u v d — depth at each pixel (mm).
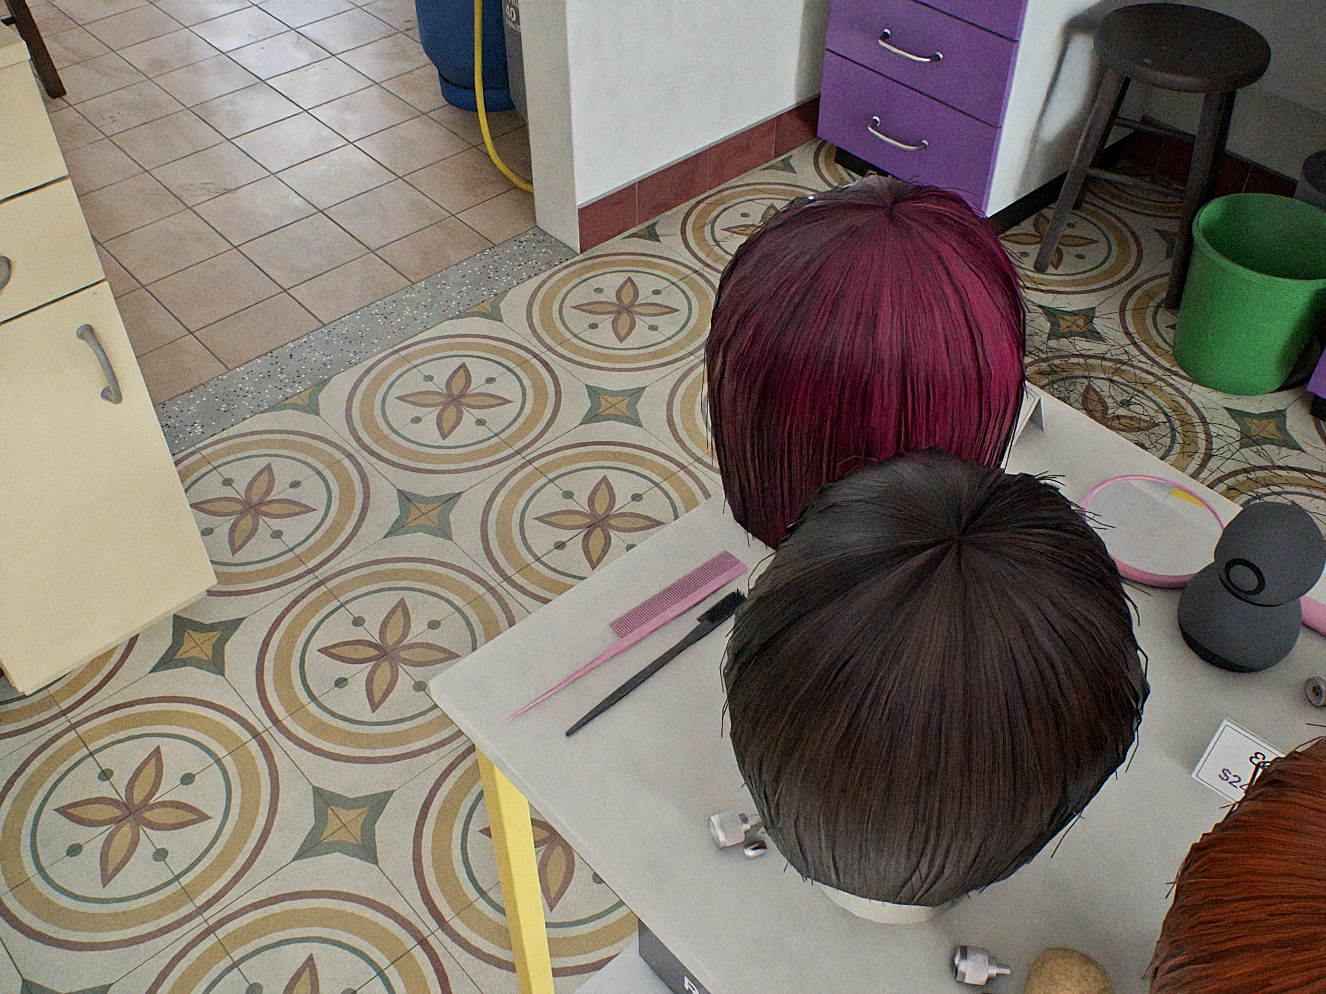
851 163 2815
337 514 2077
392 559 2007
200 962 1541
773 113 2780
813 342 765
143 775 1727
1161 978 579
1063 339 2405
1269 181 2635
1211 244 2311
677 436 2211
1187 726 874
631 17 2354
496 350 2378
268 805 1695
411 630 1907
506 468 2154
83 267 1481
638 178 2595
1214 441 2205
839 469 807
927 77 2467
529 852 1051
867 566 595
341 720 1792
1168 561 968
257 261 2581
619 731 871
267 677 1844
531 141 2532
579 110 2389
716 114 2656
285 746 1761
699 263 2578
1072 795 623
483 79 2938
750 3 2548
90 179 2804
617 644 919
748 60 2634
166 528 1769
